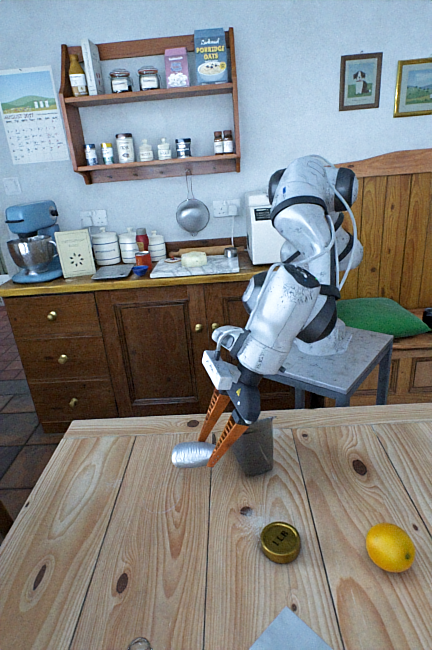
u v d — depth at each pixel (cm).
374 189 208.5
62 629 56.2
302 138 203.1
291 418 96.2
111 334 195.7
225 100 197.6
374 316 195.6
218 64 180.5
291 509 71.9
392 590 57.6
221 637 53.7
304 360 134.6
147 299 188.3
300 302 64.5
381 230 216.4
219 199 215.6
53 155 208.9
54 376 205.7
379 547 58.2
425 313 198.3
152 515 73.1
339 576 60.1
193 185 213.2
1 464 204.0
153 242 209.7
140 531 70.2
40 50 191.5
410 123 199.3
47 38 189.6
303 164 87.1
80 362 202.2
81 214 219.2
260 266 187.4
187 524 70.7
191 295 186.9
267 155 206.7
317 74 192.3
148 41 187.4
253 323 68.7
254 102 197.6
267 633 53.6
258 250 182.5
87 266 196.2
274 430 92.5
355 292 230.0
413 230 215.9
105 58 190.4
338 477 78.0
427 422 91.0
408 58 188.9
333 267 81.4
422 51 187.7
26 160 210.1
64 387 208.1
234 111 182.1
